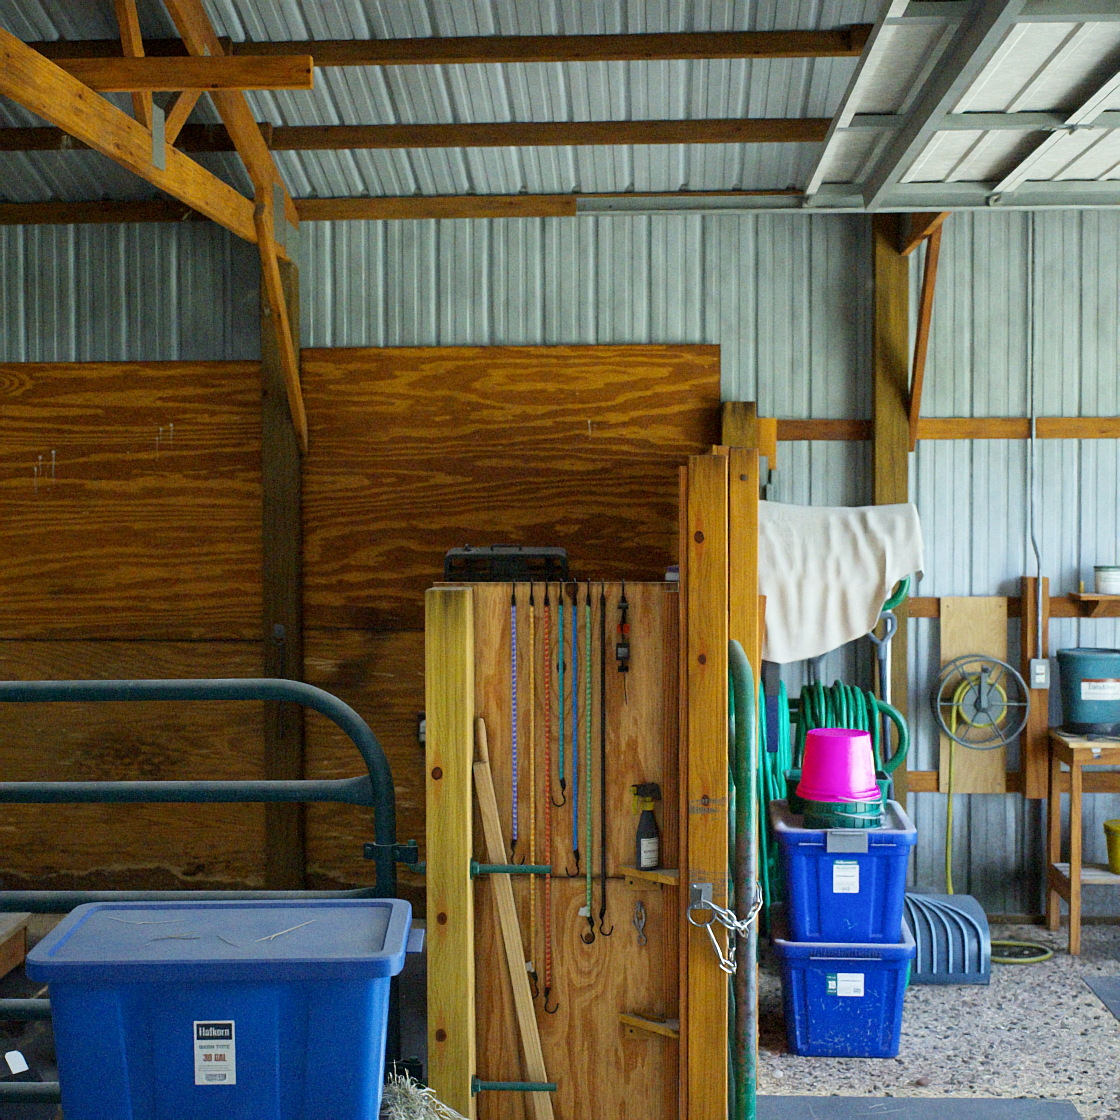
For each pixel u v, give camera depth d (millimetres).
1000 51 3789
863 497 7429
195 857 7591
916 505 7420
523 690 4157
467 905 4041
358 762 7534
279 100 6723
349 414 7480
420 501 7475
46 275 7600
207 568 7544
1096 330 7336
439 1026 4055
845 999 5643
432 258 7504
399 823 7533
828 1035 5663
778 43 6184
